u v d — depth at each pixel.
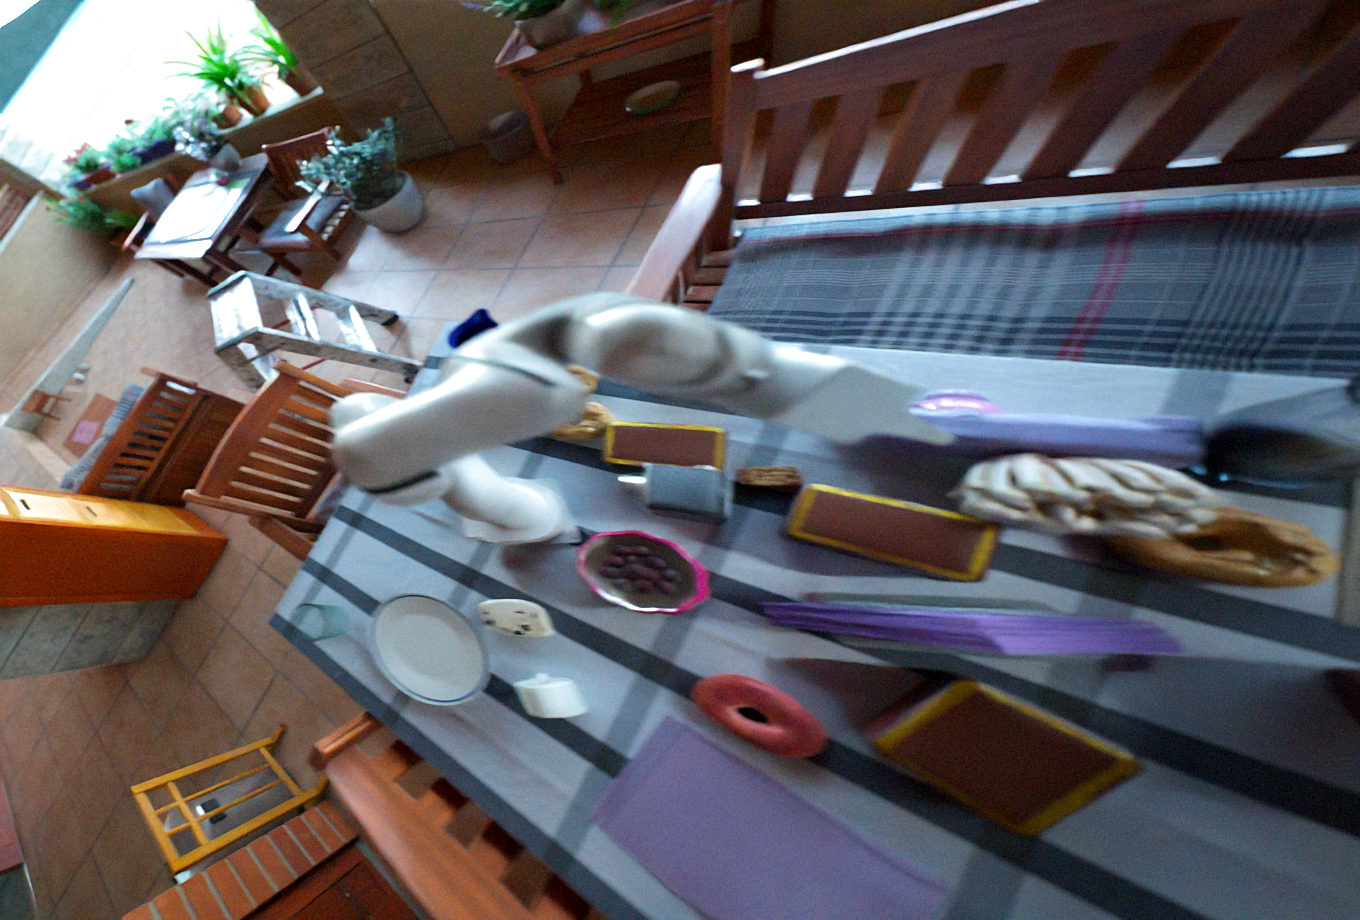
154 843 1.677
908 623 0.428
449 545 0.806
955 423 0.469
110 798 1.886
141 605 2.013
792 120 0.790
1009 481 0.430
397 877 0.559
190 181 3.431
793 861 0.460
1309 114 0.554
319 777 1.436
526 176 2.009
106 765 1.976
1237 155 0.606
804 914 0.440
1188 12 0.527
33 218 5.216
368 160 1.915
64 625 1.789
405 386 1.903
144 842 1.704
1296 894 0.332
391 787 0.671
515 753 0.628
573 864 0.551
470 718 0.676
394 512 0.898
